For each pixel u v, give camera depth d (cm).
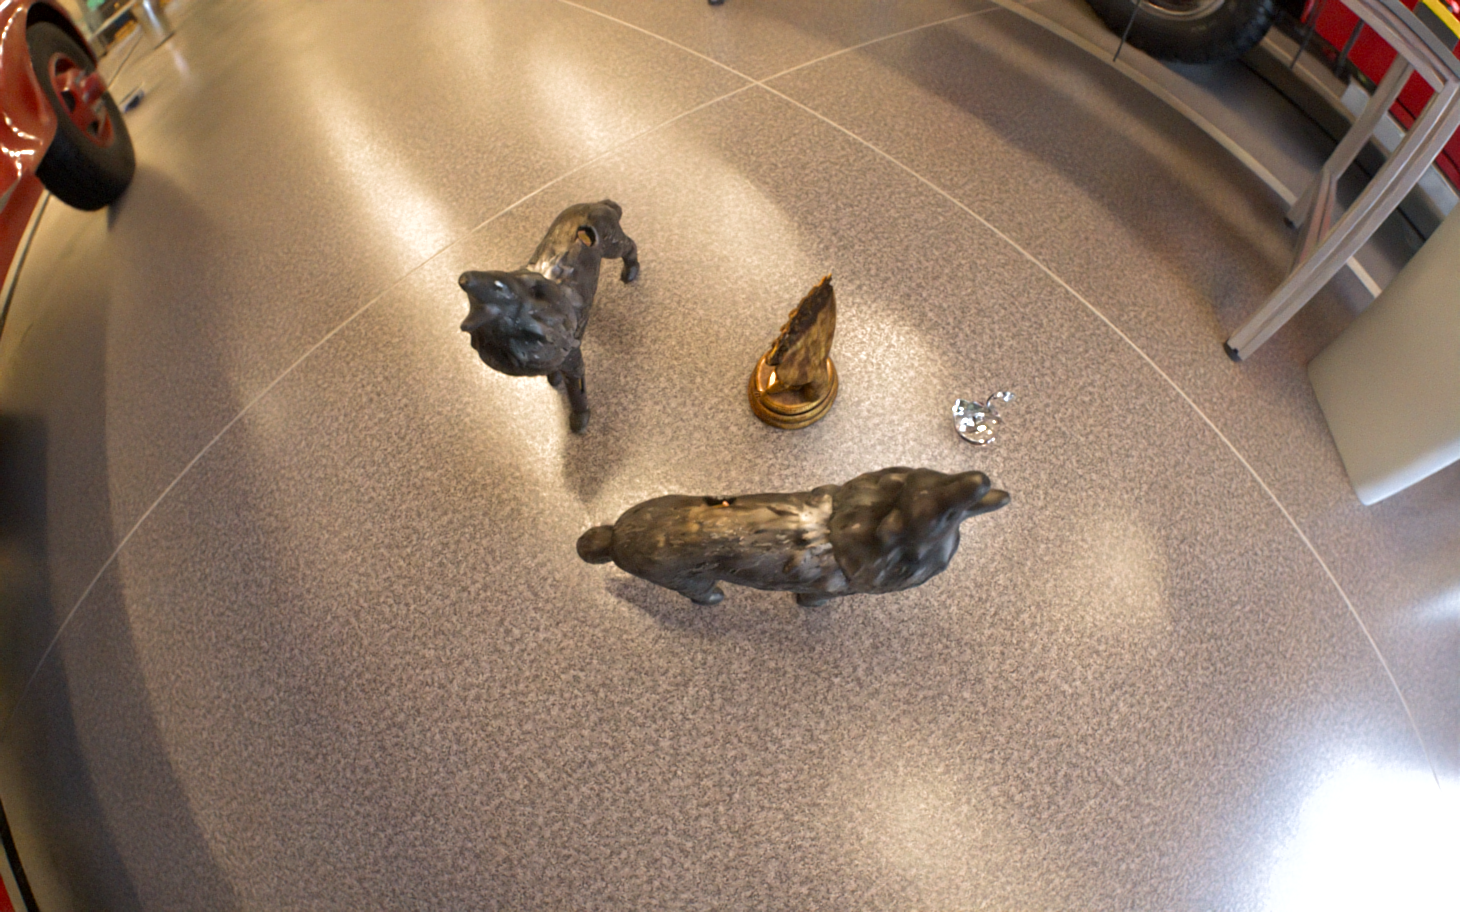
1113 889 47.1
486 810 54.1
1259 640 58.3
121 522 67.8
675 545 48.8
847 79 107.7
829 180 92.4
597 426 73.5
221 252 94.8
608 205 73.2
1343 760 47.7
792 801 55.0
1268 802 48.0
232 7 237.0
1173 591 62.4
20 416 80.8
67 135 74.6
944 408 73.8
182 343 84.1
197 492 70.3
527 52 118.3
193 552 66.0
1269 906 40.4
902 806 54.2
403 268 86.9
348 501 69.6
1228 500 67.2
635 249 79.1
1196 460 70.1
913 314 80.2
